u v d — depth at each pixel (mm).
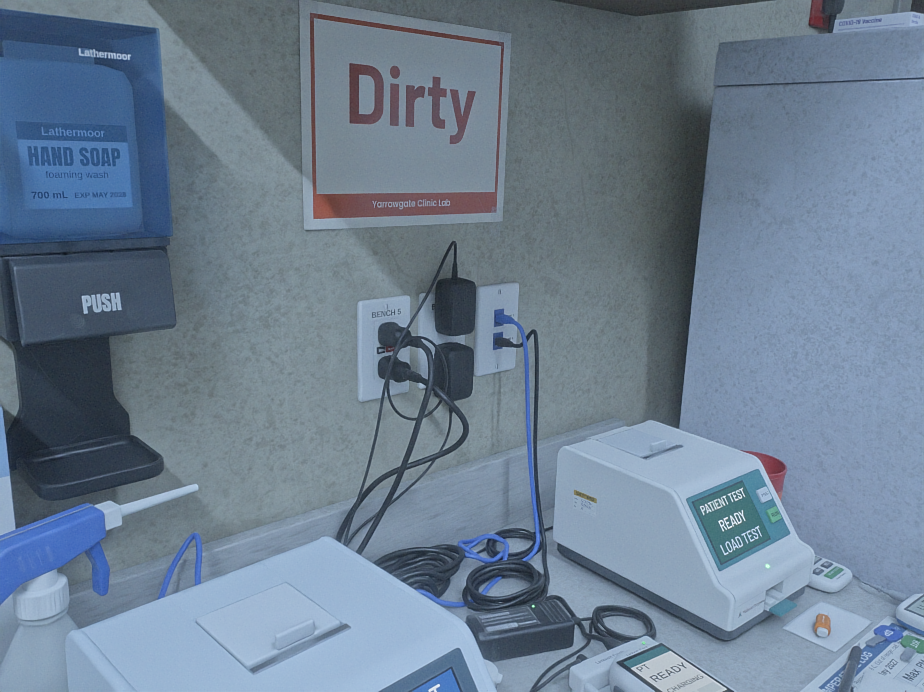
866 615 931
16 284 575
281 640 520
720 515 897
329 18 808
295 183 821
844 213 1001
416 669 522
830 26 1392
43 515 727
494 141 982
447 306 941
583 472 972
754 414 1129
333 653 522
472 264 1000
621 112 1124
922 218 938
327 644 531
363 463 952
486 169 982
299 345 862
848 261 1005
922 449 974
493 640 814
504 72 970
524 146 1017
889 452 1002
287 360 856
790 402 1087
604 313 1191
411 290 946
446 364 958
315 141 824
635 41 1113
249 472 854
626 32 1097
